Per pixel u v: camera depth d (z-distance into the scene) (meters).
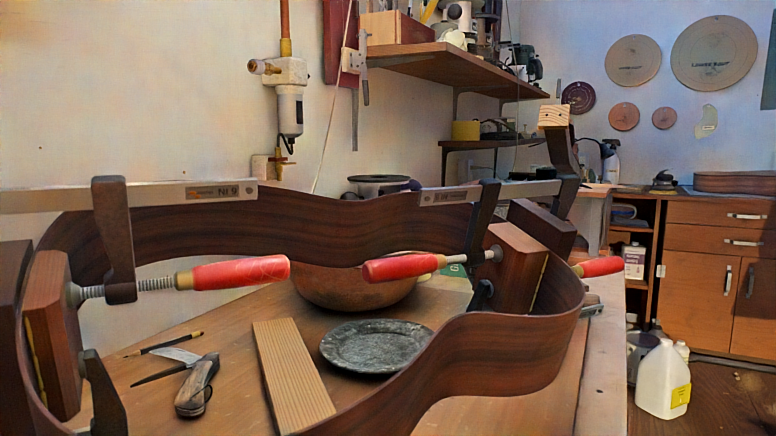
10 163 0.524
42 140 0.552
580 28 2.757
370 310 0.742
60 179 0.573
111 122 0.625
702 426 1.824
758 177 2.196
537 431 0.456
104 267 0.522
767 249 2.136
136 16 0.645
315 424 0.275
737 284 2.206
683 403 1.879
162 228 0.566
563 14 2.783
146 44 0.662
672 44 2.581
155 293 0.704
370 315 0.746
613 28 2.687
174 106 0.710
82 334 0.610
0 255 0.354
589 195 1.021
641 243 2.785
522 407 0.496
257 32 0.857
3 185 0.520
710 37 2.487
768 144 2.474
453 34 1.183
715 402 1.985
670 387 1.835
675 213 2.266
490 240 0.575
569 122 1.280
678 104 2.613
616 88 2.727
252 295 0.840
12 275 0.335
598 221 1.038
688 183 2.652
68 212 0.450
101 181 0.337
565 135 1.257
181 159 0.729
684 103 2.600
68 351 0.352
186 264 0.752
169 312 0.729
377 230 0.633
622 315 0.793
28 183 0.542
